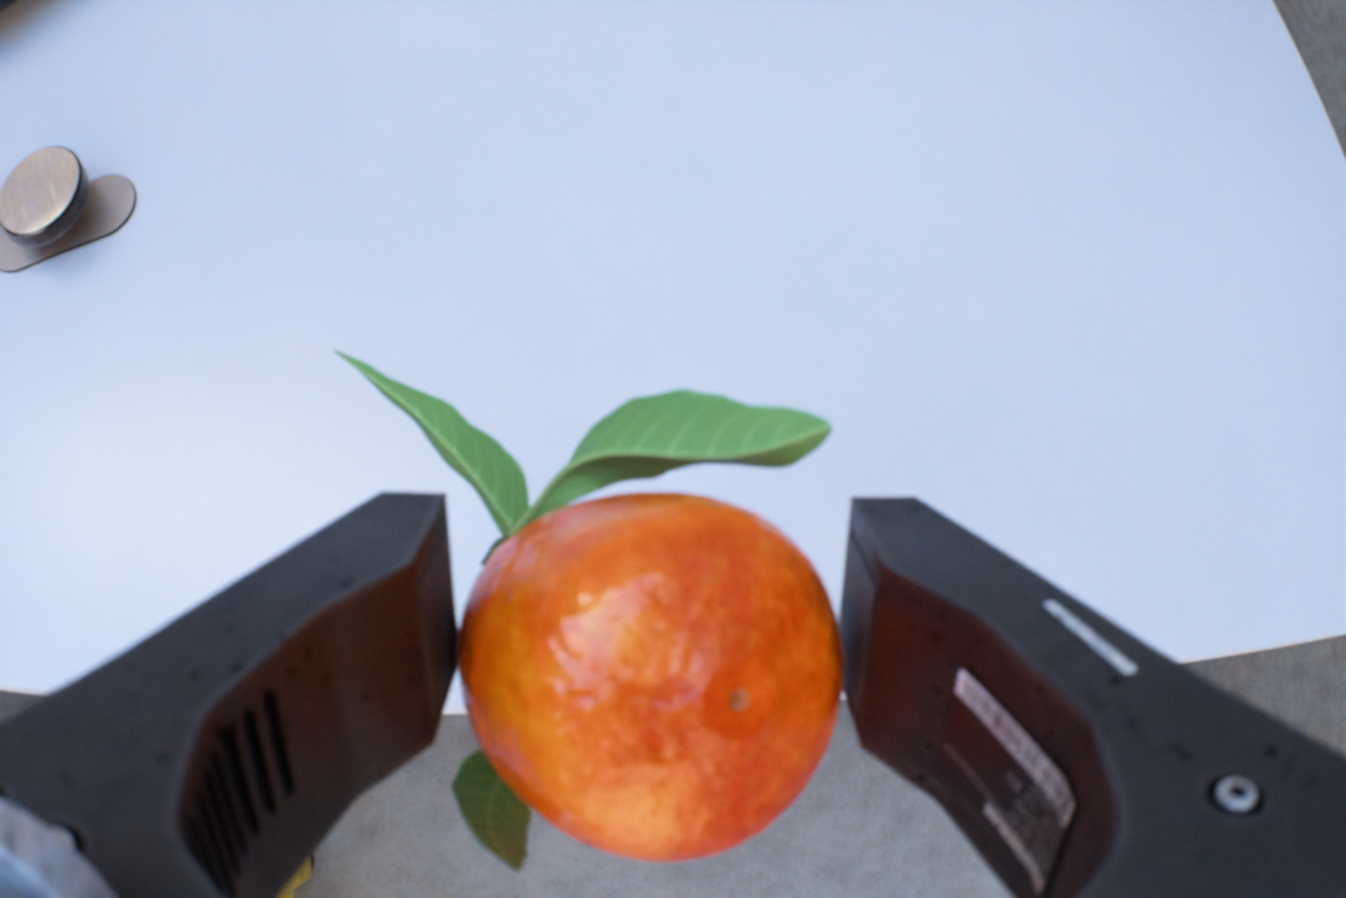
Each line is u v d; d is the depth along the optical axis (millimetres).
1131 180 384
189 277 297
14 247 285
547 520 120
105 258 293
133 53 319
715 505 111
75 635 256
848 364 329
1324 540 349
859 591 114
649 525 105
